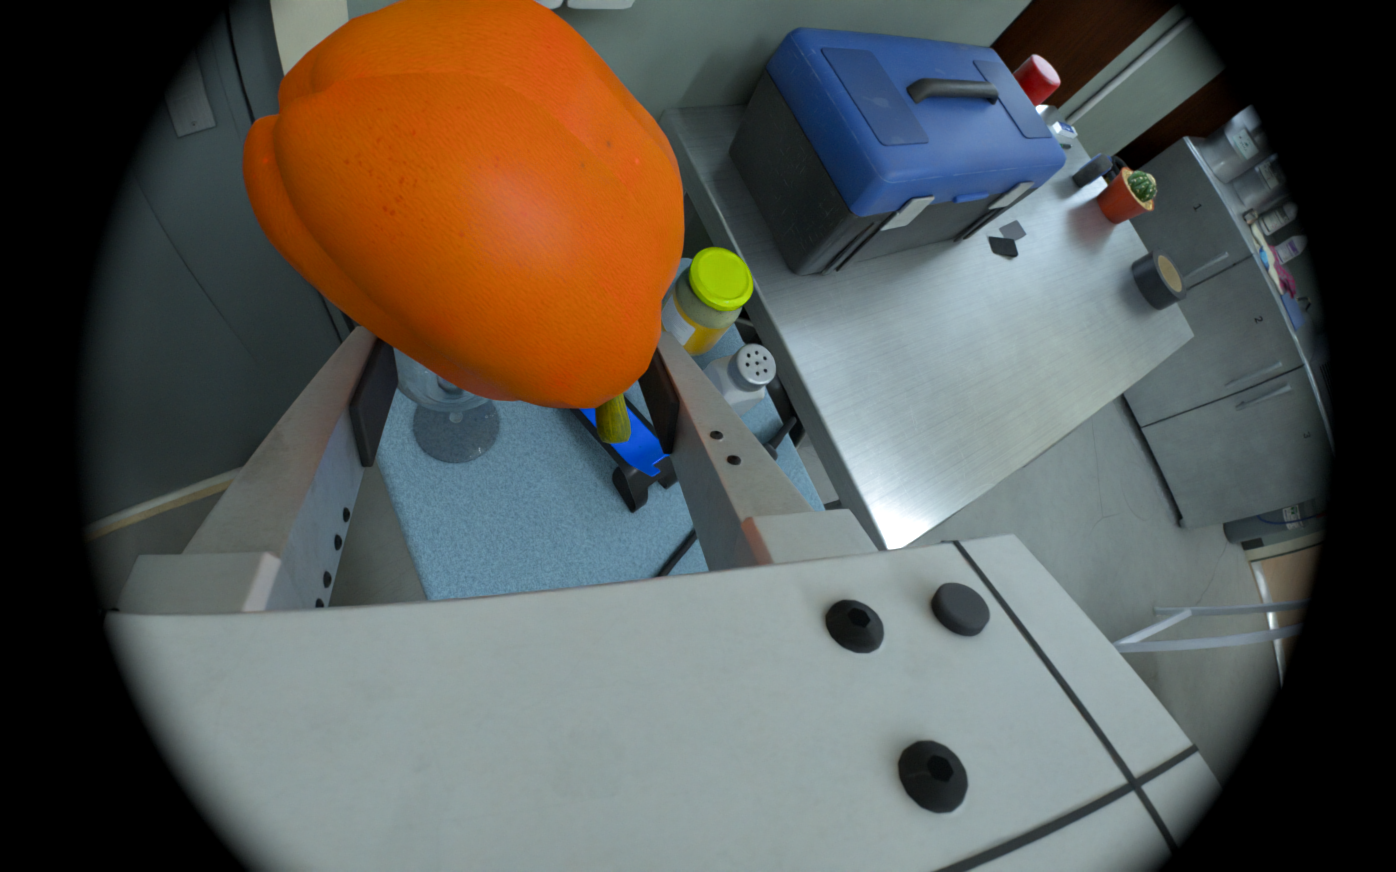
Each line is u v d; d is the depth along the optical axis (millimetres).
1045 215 947
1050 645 55
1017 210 912
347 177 75
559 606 51
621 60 572
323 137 72
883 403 649
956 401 697
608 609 51
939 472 648
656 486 512
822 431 615
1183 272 1985
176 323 628
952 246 801
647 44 566
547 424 493
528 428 485
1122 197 1004
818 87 527
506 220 82
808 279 667
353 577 1124
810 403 617
